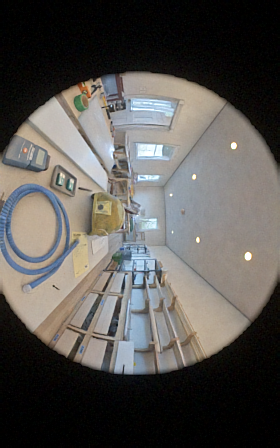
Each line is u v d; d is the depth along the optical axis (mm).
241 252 1118
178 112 1130
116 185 4478
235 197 1275
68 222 310
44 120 76
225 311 847
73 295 1008
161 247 6357
